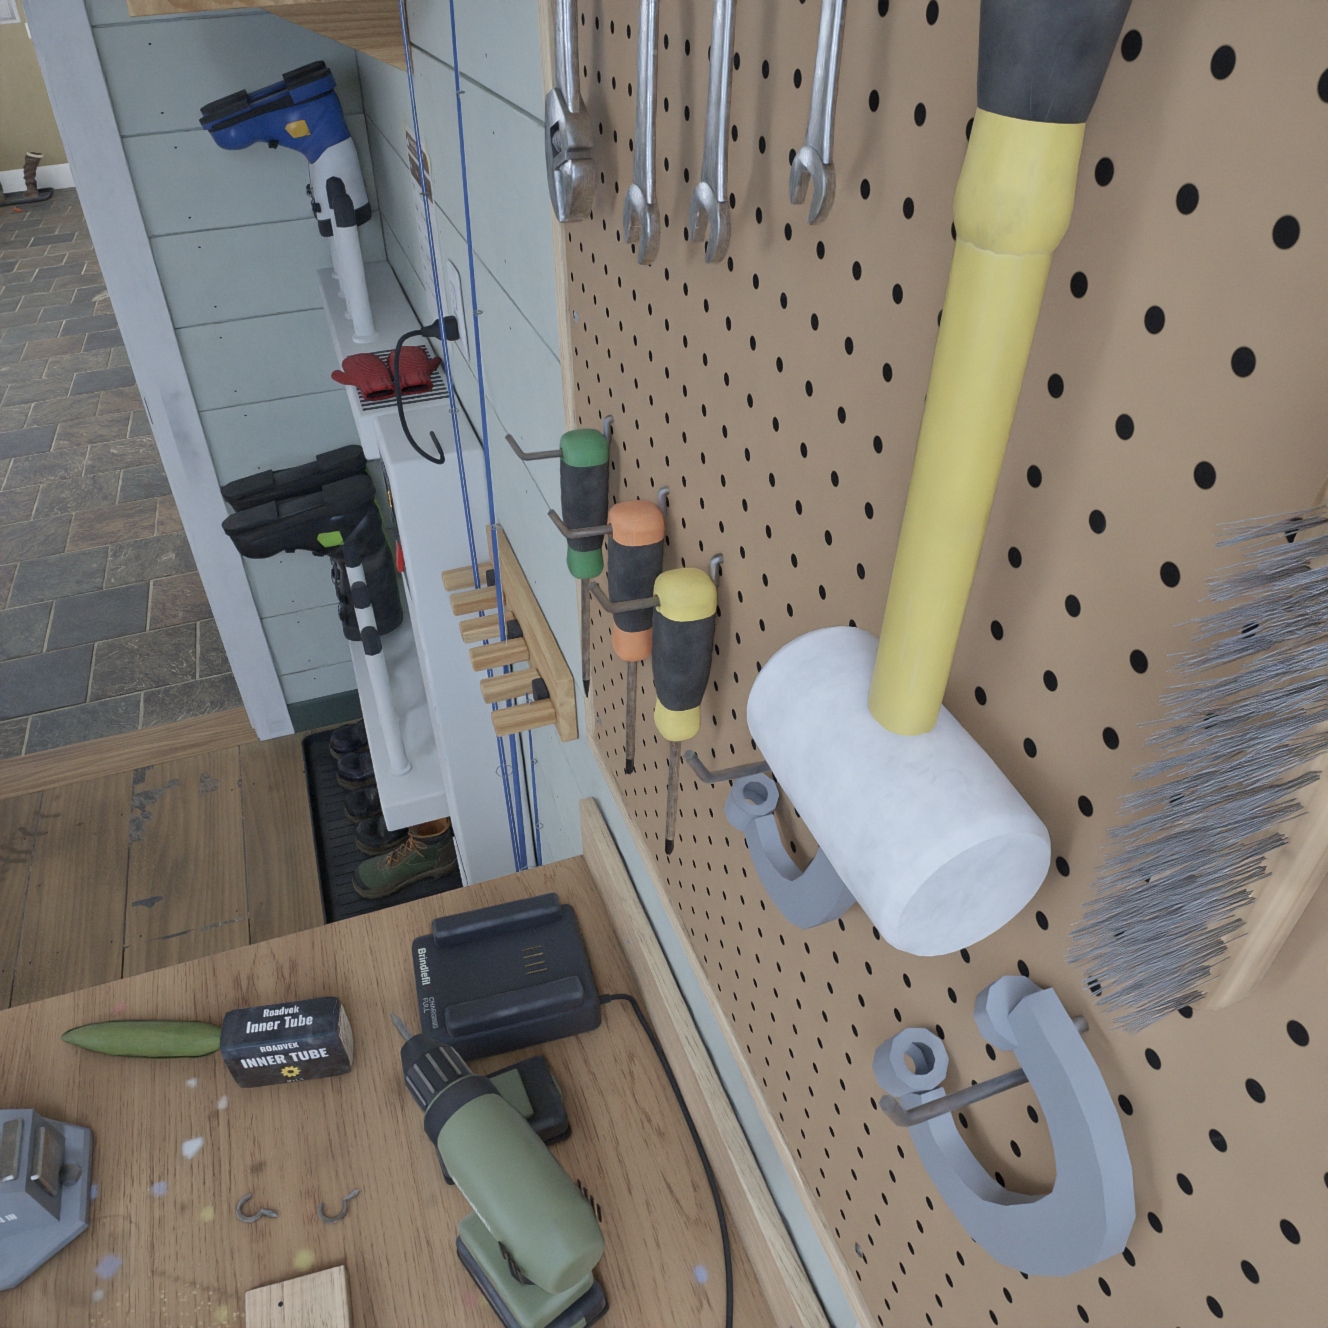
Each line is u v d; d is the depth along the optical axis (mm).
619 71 481
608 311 587
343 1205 835
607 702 831
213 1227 820
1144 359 216
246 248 1951
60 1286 778
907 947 280
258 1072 908
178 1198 839
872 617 364
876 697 291
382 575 2126
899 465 323
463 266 1182
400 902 2208
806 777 302
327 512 2010
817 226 337
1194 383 205
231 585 2345
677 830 704
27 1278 782
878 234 304
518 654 1201
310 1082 928
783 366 387
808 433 379
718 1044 831
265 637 2463
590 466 626
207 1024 935
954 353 225
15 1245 788
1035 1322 358
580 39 525
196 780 2520
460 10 898
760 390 412
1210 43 181
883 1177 474
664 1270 797
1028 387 255
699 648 508
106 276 1888
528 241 841
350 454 2134
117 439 4133
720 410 458
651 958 935
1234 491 202
